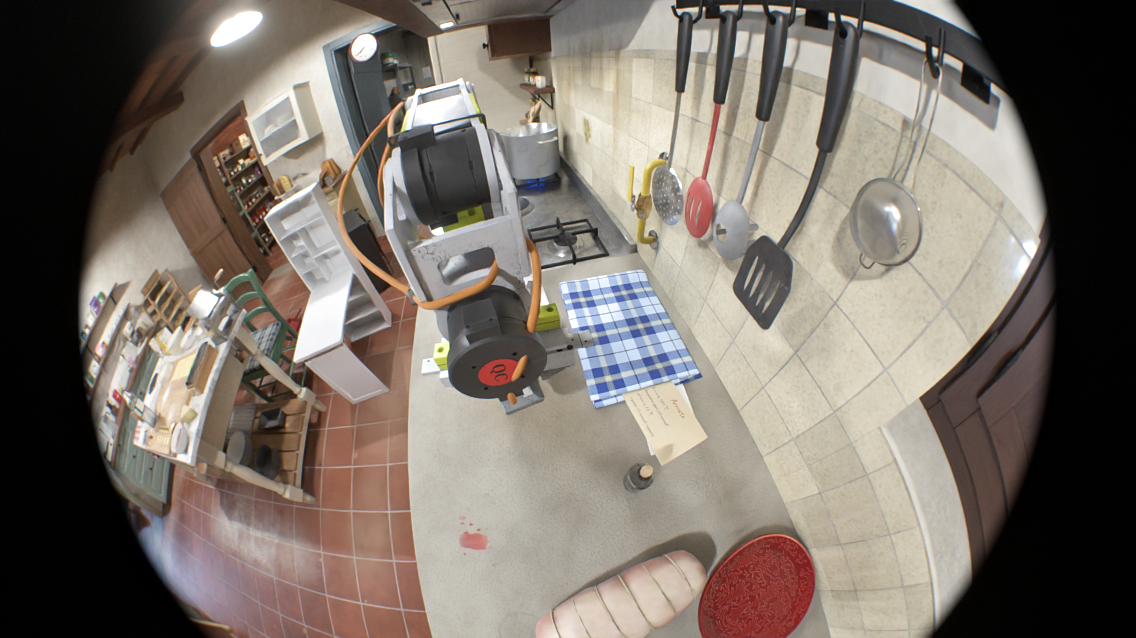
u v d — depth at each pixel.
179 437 0.285
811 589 0.187
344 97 1.611
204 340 0.664
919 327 0.129
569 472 0.414
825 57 0.143
